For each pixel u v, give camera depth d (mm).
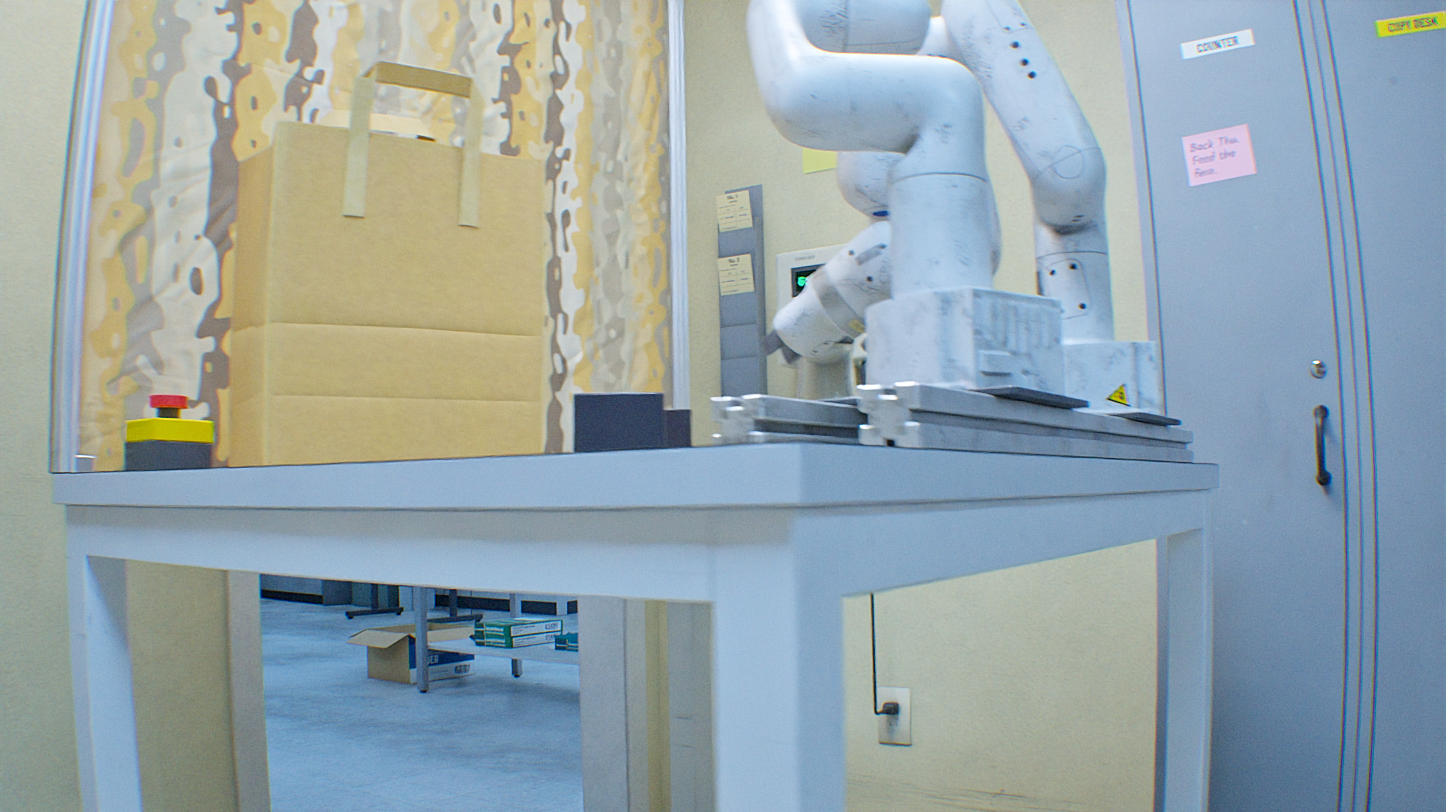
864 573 612
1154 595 1973
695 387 2576
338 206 972
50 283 1476
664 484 591
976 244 882
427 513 710
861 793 2272
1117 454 1036
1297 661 1448
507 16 1634
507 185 1081
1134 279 2037
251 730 1686
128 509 951
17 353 1428
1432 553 1352
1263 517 1496
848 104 885
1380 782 1358
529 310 1076
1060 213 1136
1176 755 1338
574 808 3099
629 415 1044
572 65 1746
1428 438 1368
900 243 898
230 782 1653
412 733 4126
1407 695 1352
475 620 8247
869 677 2284
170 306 1171
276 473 794
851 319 1118
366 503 731
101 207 1105
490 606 9204
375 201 993
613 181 1807
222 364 1225
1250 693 1482
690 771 1767
